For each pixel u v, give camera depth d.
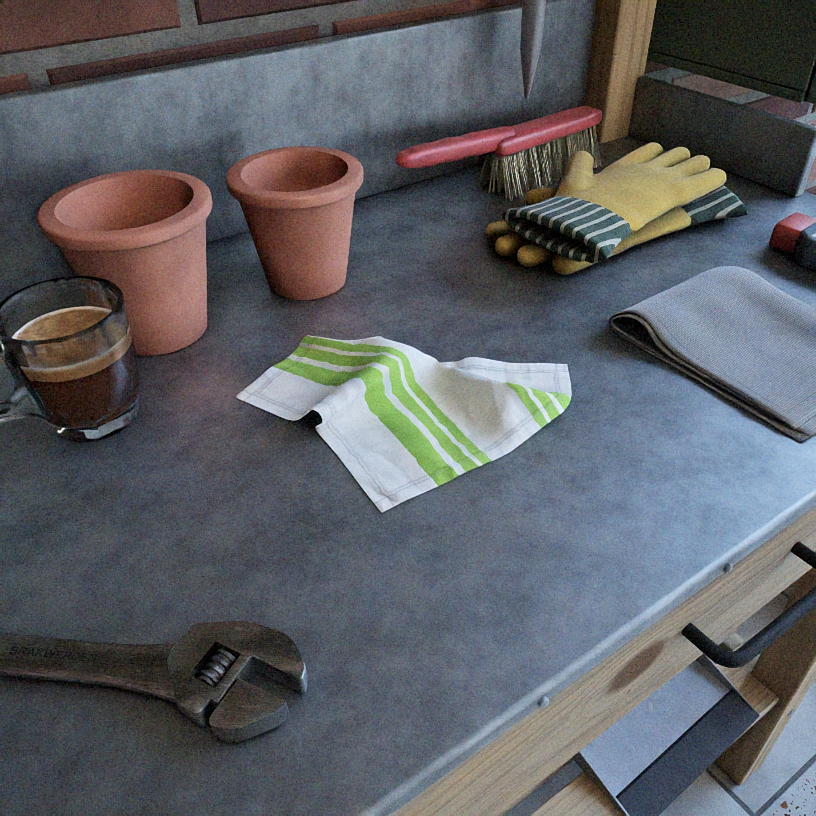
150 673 0.350
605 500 0.447
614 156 0.875
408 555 0.417
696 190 0.692
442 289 0.643
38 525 0.438
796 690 0.981
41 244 0.627
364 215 0.760
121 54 0.618
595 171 0.841
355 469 0.469
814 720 1.244
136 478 0.467
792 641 0.952
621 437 0.491
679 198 0.680
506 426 0.488
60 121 0.586
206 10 0.635
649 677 0.498
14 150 0.578
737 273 0.619
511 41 0.795
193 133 0.651
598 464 0.471
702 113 0.830
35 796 0.318
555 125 0.787
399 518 0.438
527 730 0.411
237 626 0.365
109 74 0.618
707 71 0.875
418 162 0.698
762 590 0.552
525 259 0.656
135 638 0.378
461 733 0.337
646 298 0.626
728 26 0.834
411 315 0.611
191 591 0.400
